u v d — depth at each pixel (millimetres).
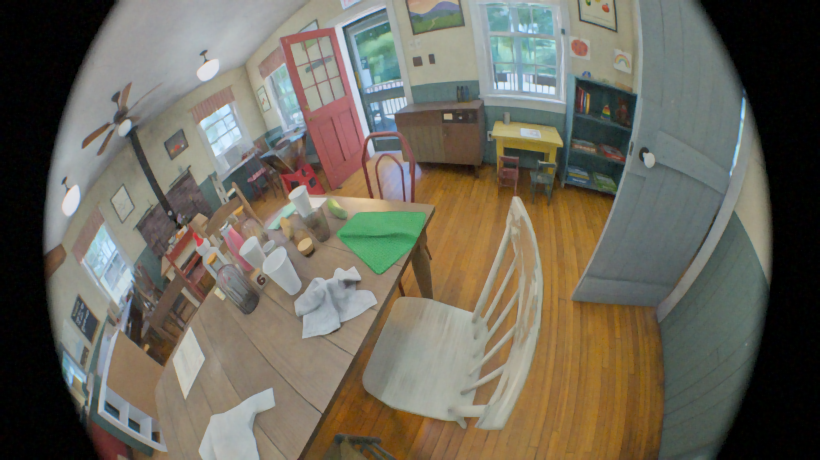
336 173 2760
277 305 608
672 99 222
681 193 375
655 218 533
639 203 557
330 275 653
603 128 1444
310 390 408
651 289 718
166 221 2112
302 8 1780
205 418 327
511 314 1180
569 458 525
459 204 2010
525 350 235
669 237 516
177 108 1810
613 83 1090
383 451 703
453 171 2473
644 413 431
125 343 507
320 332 512
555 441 621
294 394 403
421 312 842
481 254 1549
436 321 801
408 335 785
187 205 2498
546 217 1649
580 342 915
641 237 629
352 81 2587
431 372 670
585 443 537
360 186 2700
